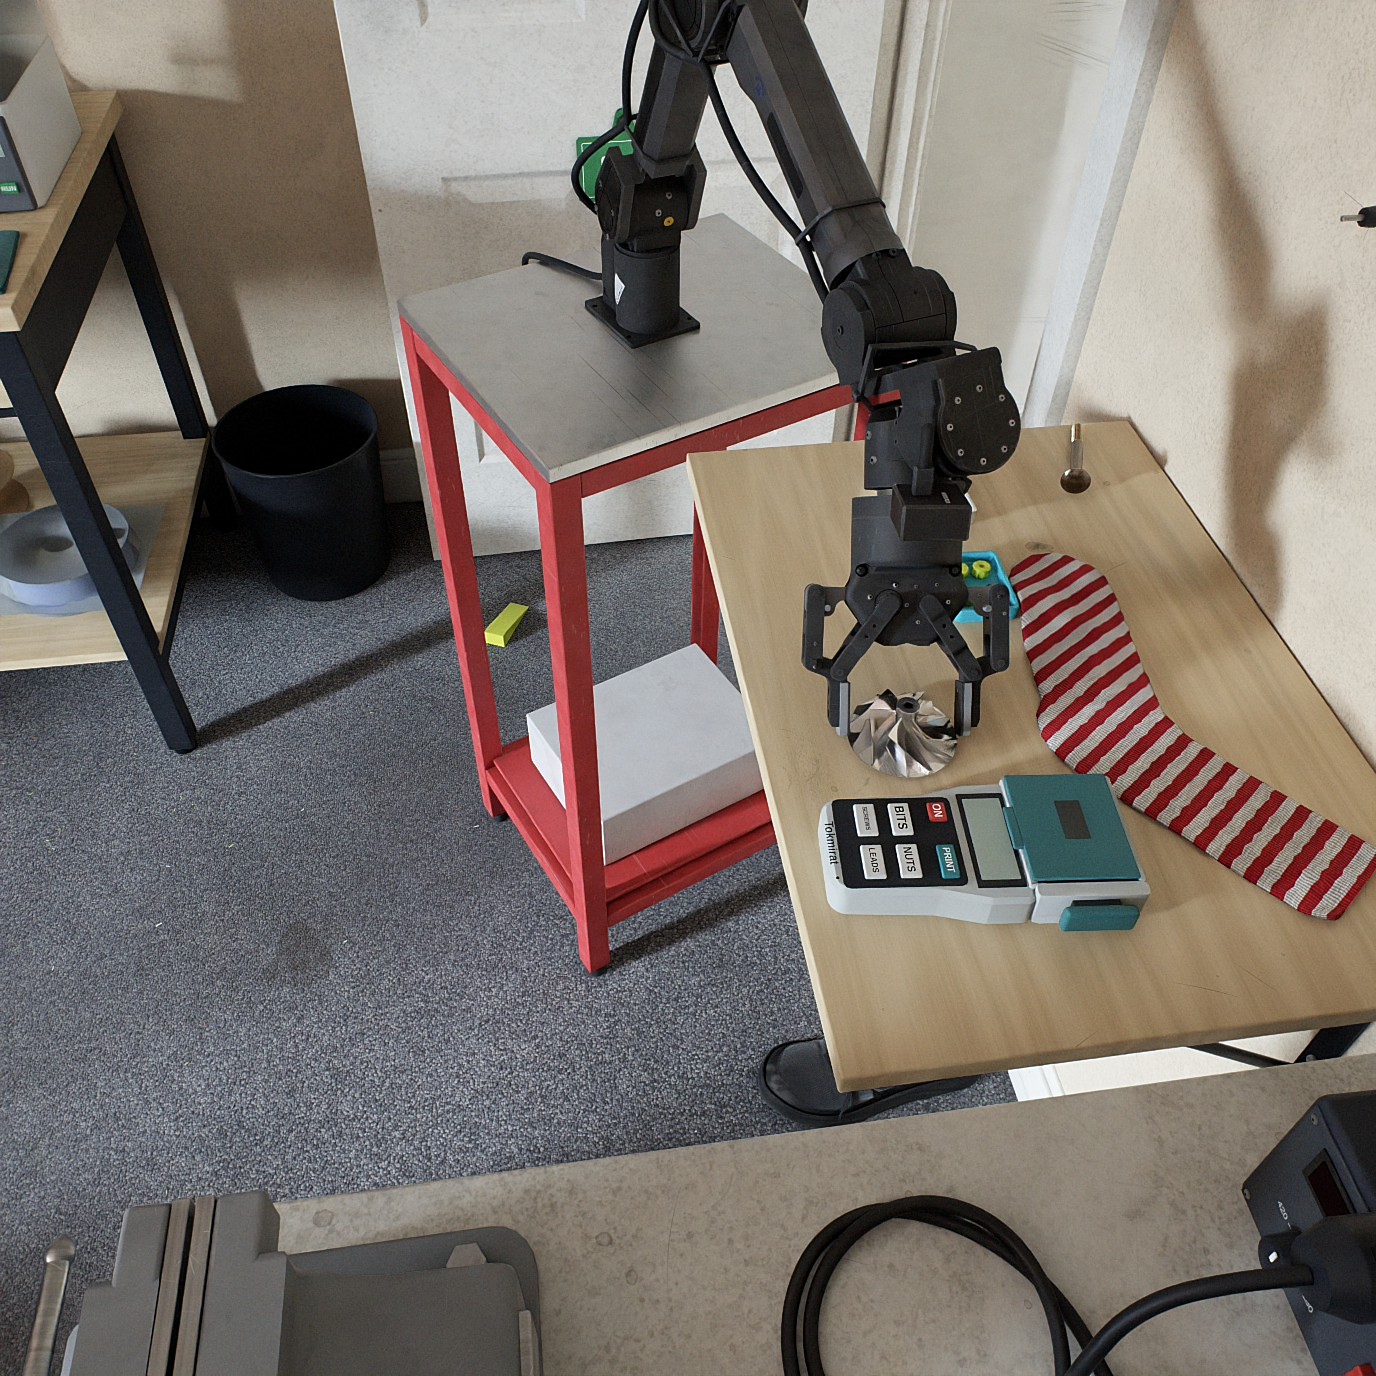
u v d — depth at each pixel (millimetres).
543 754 1666
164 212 1944
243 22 1766
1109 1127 598
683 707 1678
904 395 759
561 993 1645
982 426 731
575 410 1101
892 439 785
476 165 1755
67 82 1789
